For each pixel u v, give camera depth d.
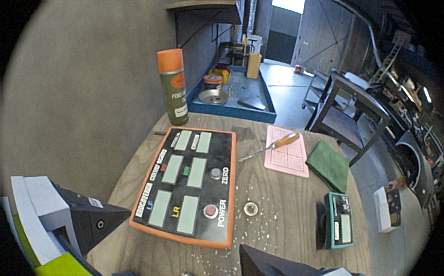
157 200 0.193
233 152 0.283
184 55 0.522
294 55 5.028
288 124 1.962
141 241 0.171
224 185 0.227
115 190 0.233
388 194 0.788
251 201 0.243
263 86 0.836
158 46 0.323
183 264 0.156
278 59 6.520
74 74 0.107
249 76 0.965
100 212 0.051
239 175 0.295
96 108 0.179
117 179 0.263
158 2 0.220
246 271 0.055
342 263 0.122
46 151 0.076
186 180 0.228
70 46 0.074
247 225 0.216
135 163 0.293
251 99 0.701
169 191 0.208
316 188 0.269
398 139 0.894
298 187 0.274
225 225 0.177
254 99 0.704
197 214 0.187
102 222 0.051
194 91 0.666
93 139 0.183
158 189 0.208
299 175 0.294
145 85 0.326
